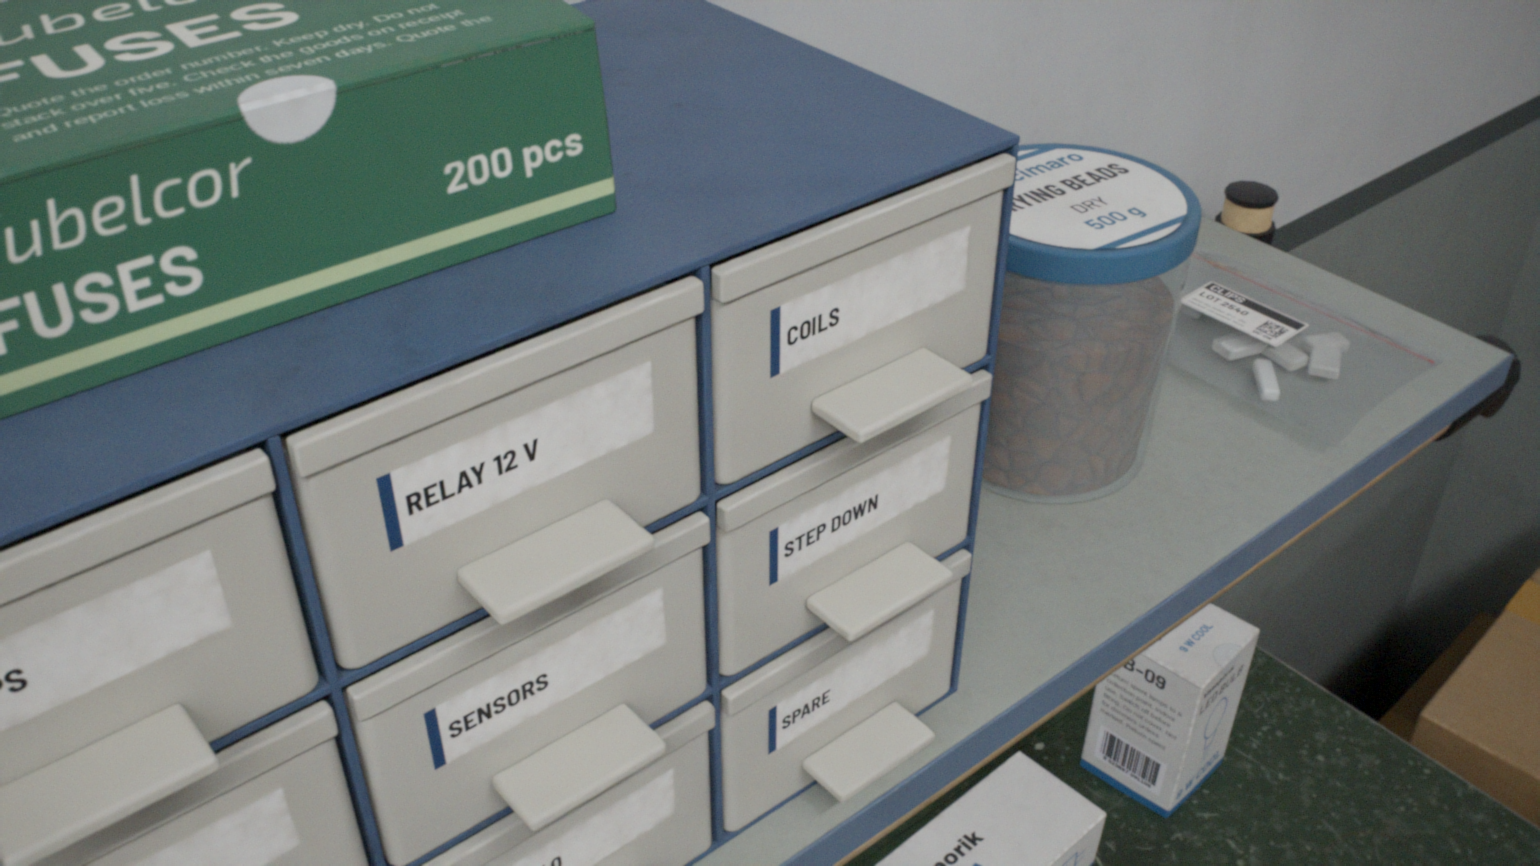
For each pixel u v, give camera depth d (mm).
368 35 308
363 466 293
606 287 319
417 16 318
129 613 272
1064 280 531
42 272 268
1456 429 703
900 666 473
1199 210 554
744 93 409
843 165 371
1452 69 1005
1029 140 720
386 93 295
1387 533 1381
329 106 289
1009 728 509
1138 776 849
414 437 298
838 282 363
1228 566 574
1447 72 1002
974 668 520
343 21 315
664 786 416
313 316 309
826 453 394
